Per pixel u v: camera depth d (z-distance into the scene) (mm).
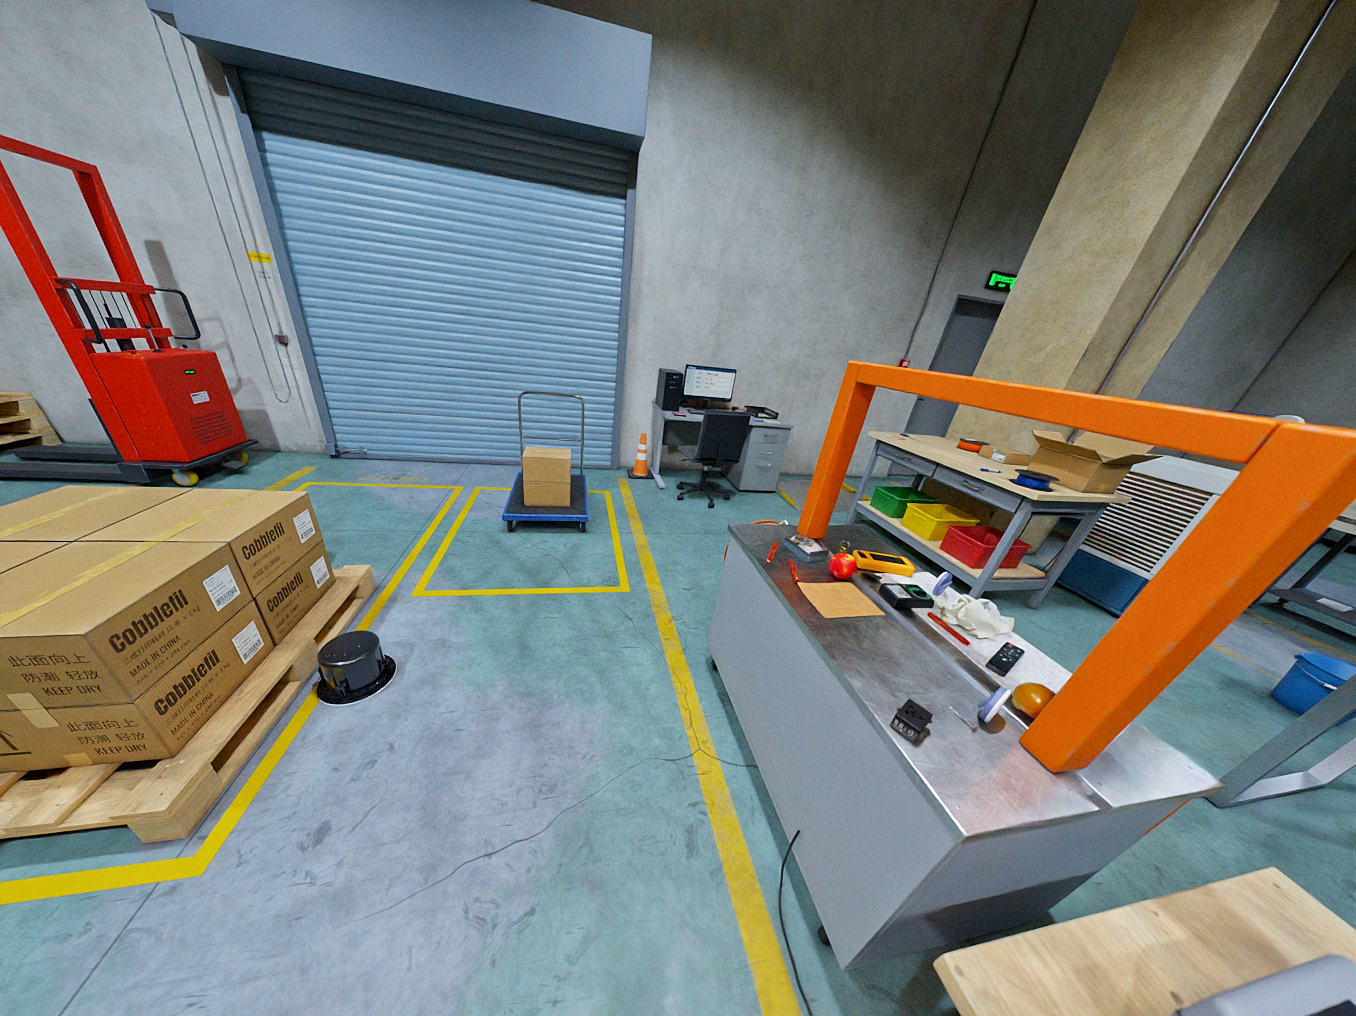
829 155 3438
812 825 1048
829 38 3087
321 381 3474
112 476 2808
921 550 2885
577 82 2657
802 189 3519
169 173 2793
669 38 2929
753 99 3175
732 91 3129
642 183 3296
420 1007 877
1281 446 504
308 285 3176
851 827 904
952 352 4679
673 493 3863
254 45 2340
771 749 1266
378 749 1369
